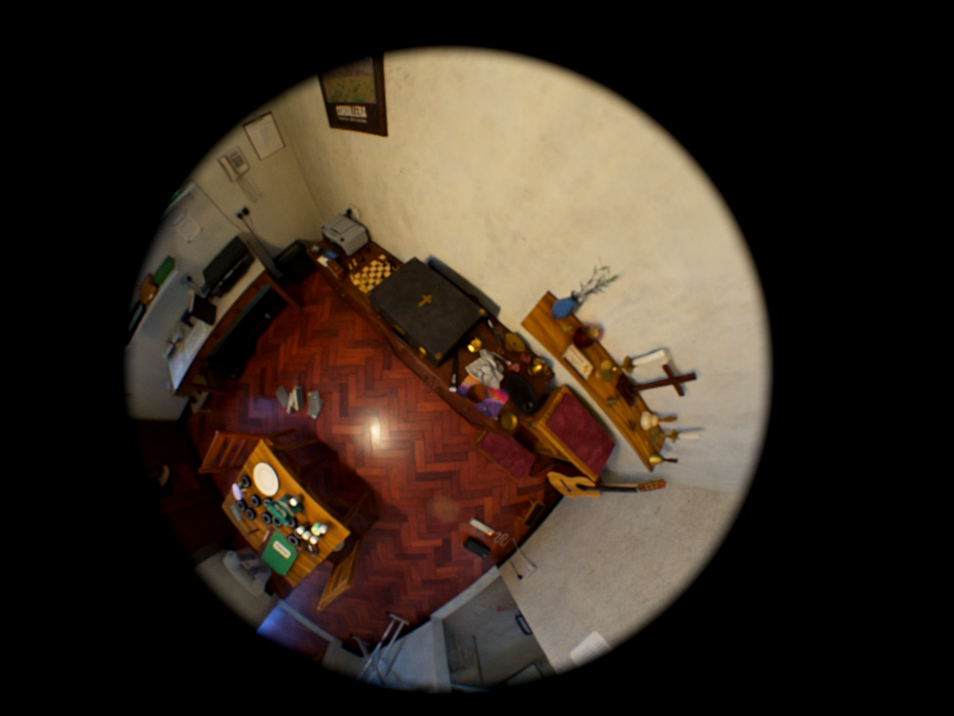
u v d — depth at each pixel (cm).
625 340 57.2
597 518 109.7
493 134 33.5
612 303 52.3
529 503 163.9
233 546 110.2
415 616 122.9
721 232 14.1
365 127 46.3
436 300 88.4
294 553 71.2
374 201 92.4
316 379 167.6
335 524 82.4
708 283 22.9
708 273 21.7
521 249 64.0
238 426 146.0
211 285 87.4
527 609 81.6
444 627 121.0
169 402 105.2
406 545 144.9
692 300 29.1
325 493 147.2
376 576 132.6
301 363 168.7
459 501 159.3
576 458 91.3
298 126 56.4
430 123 37.9
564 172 32.5
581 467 90.6
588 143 22.5
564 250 52.2
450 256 94.6
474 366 101.4
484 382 99.4
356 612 116.0
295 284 178.3
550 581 92.4
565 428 91.3
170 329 83.7
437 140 43.2
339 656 77.6
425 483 160.1
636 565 56.8
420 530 149.8
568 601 68.6
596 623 43.9
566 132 23.2
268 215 112.3
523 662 103.5
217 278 89.1
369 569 133.9
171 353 81.6
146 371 70.4
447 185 59.0
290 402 150.2
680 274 28.3
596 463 89.1
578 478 123.1
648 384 53.0
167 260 51.7
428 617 122.1
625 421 62.1
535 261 63.9
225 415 145.3
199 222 63.2
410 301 87.1
